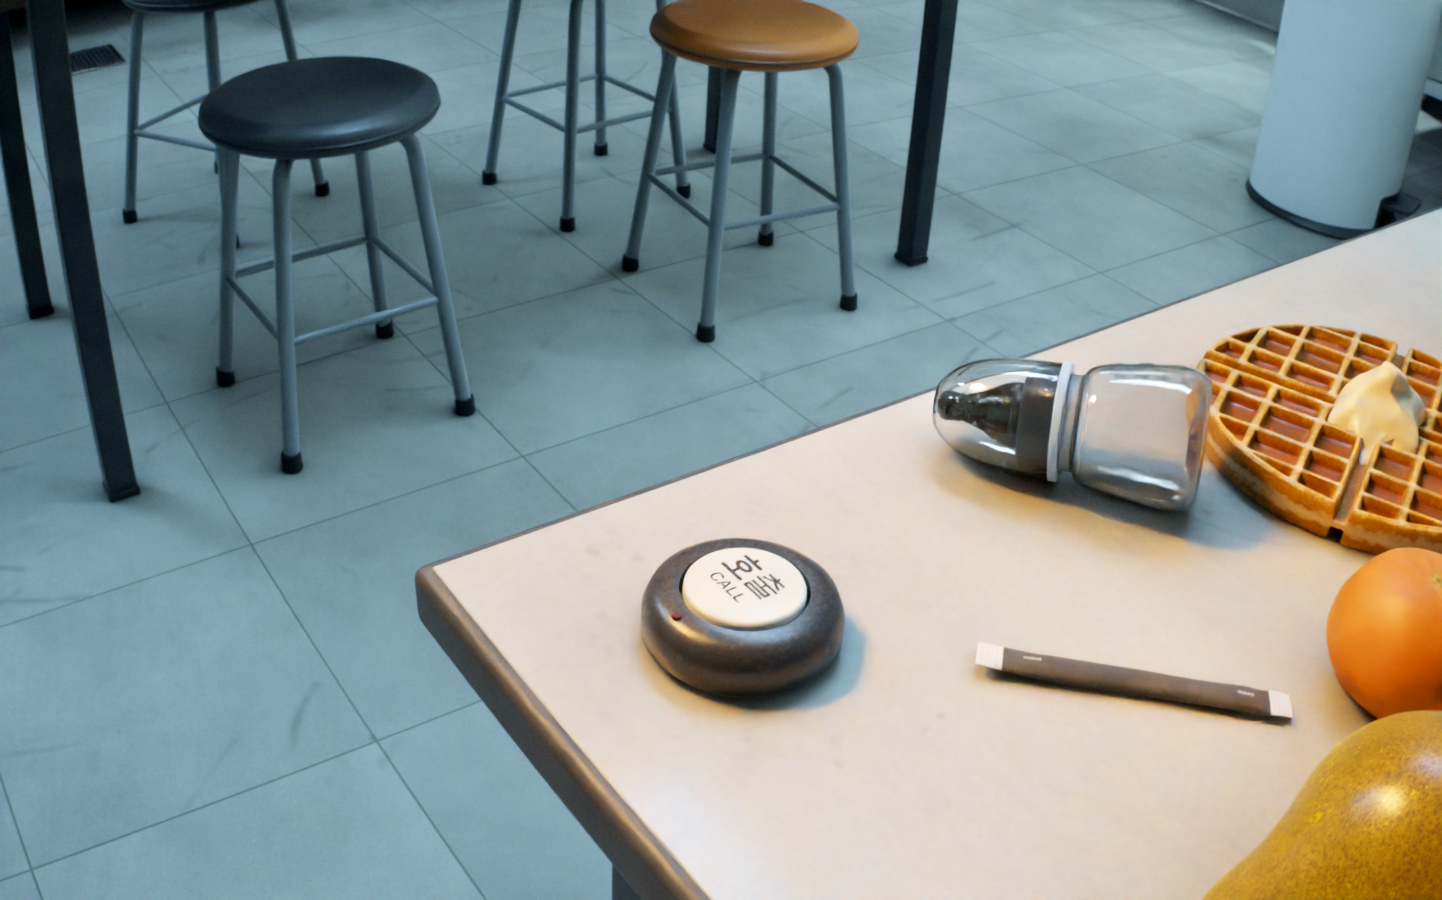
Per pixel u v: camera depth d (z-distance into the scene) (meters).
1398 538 0.513
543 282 2.365
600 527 0.515
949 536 0.522
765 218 2.186
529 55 3.436
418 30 3.601
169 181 2.685
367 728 1.459
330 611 1.617
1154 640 0.475
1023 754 0.426
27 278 2.140
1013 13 4.084
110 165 2.754
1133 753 0.427
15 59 3.396
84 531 1.708
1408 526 0.511
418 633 1.596
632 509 0.525
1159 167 3.039
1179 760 0.424
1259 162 2.897
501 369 2.113
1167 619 0.485
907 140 3.053
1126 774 0.419
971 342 2.270
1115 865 0.387
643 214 2.357
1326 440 0.572
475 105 3.104
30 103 3.091
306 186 2.678
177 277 2.325
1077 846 0.393
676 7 2.156
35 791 1.326
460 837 1.340
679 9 2.147
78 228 1.566
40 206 2.570
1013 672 0.453
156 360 2.084
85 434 1.898
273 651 1.549
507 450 1.928
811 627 0.443
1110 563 0.512
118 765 1.373
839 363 2.185
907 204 2.454
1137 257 2.606
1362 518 0.517
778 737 0.428
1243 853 0.391
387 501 1.811
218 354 2.108
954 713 0.440
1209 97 3.539
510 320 2.245
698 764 0.416
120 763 1.376
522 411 2.016
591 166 2.817
